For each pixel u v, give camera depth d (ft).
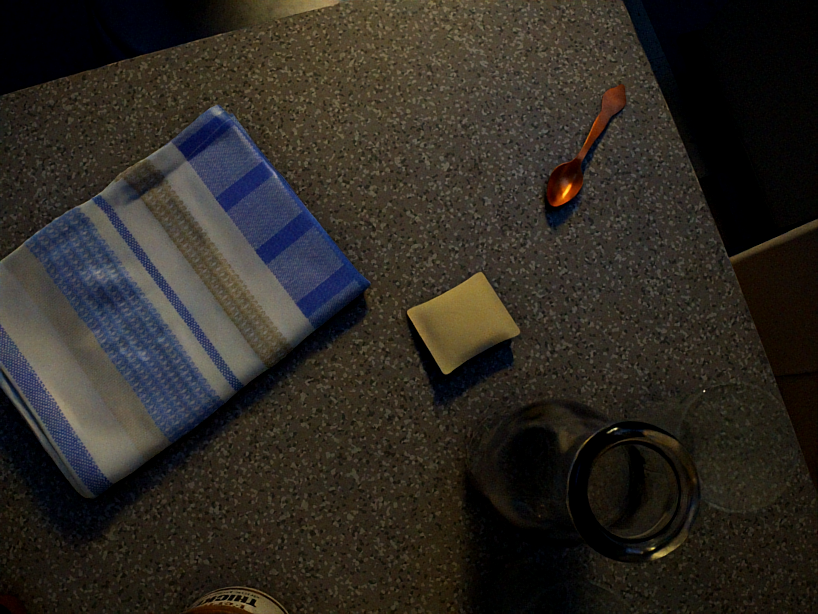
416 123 1.556
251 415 1.424
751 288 1.998
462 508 1.418
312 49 1.572
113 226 1.419
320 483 1.410
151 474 1.392
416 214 1.519
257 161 1.449
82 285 1.387
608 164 1.568
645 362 1.494
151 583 1.355
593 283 1.517
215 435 1.413
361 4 1.599
